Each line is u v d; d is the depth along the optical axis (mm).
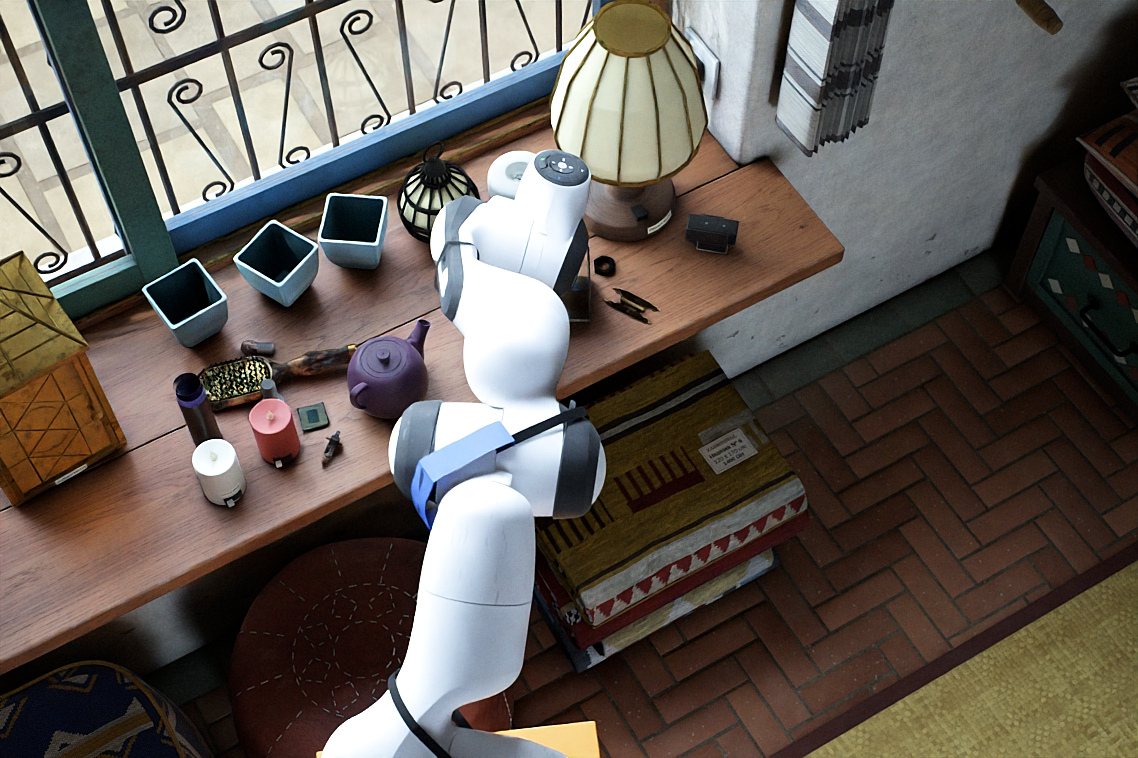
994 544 2885
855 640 2786
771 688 2738
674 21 2475
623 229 2395
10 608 2096
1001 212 3132
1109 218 2841
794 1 2240
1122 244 2828
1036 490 2944
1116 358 2972
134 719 2362
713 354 2949
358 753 1562
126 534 2154
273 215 2415
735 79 2378
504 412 1632
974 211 3064
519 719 2707
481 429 1613
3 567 2127
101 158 2105
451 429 1614
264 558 2652
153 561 2133
